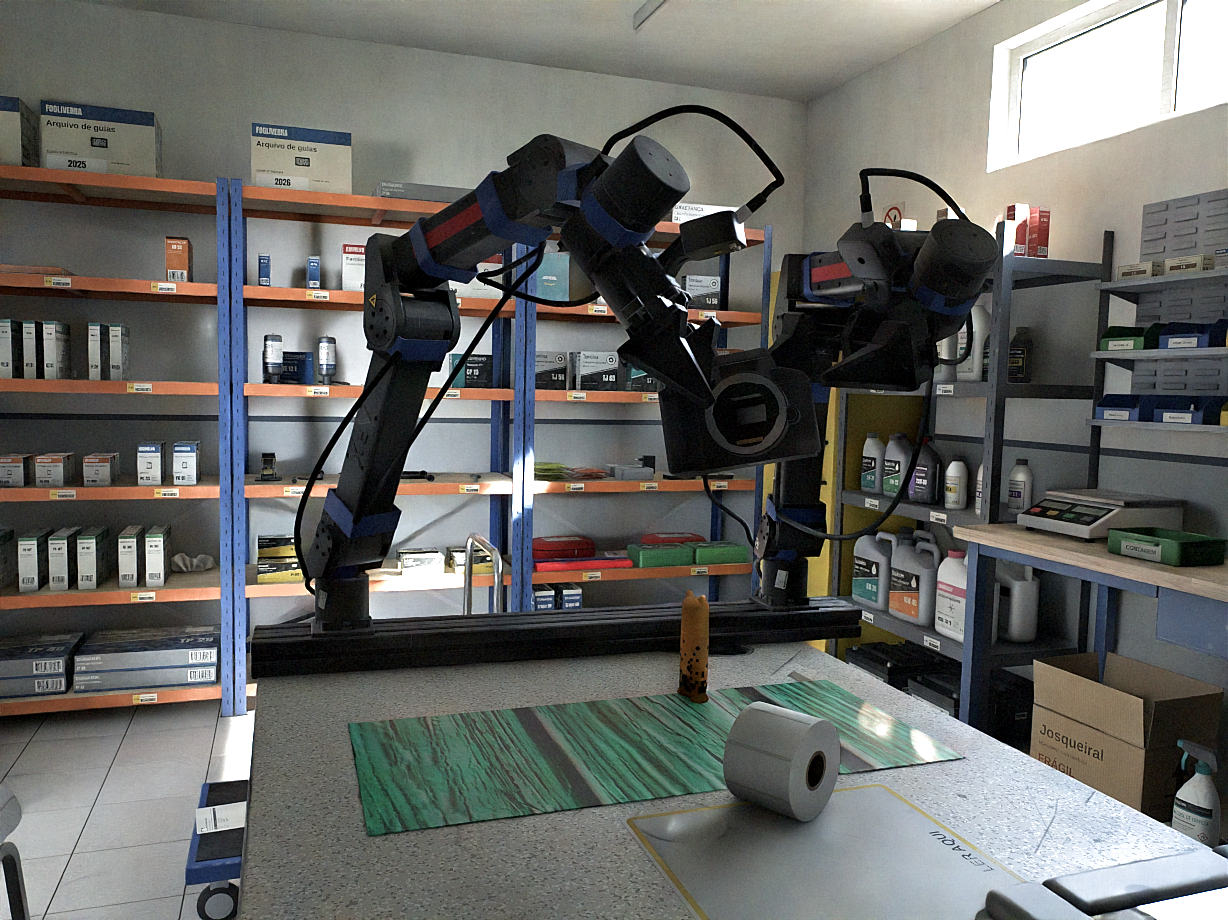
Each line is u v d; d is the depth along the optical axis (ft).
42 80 11.728
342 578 3.536
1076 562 7.615
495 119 13.596
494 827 2.314
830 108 14.599
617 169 2.503
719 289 13.966
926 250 2.768
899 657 11.301
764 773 2.334
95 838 8.540
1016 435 10.924
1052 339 10.406
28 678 11.061
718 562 13.774
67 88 11.823
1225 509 8.503
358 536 3.396
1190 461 8.829
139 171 11.143
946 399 12.075
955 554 10.226
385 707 3.146
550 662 3.699
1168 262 8.486
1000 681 10.546
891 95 13.136
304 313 12.967
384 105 13.080
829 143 14.630
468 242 2.937
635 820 2.366
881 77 13.353
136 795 9.433
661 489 13.325
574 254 2.655
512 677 3.499
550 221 2.840
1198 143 8.737
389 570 12.765
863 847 2.254
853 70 13.655
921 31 12.123
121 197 11.977
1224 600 6.418
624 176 2.485
